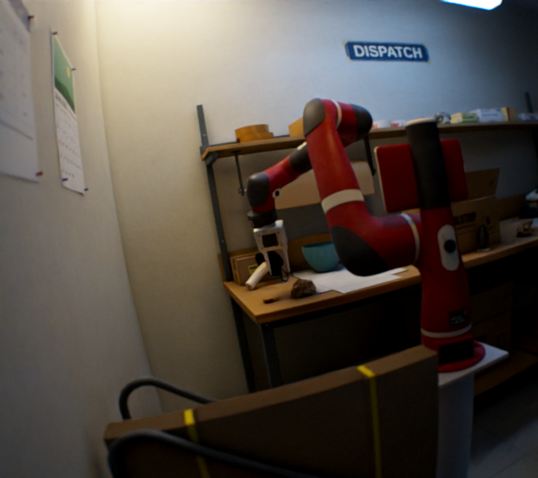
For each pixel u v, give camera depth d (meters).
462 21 2.385
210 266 2.079
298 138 1.828
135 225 1.989
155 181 2.001
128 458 0.624
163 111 1.993
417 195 0.968
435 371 0.749
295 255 2.142
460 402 0.929
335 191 1.013
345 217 0.991
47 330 0.600
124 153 1.960
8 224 0.513
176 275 2.043
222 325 2.104
